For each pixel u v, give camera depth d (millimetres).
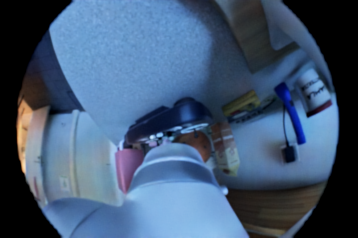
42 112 637
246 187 328
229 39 63
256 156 312
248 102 167
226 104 214
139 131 163
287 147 170
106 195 1076
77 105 1116
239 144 391
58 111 974
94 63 60
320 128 86
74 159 995
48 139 740
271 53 61
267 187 240
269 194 203
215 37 63
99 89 93
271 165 247
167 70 97
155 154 97
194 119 123
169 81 115
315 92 65
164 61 85
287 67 86
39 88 402
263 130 292
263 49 59
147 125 153
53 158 720
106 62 65
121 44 55
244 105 176
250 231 219
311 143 116
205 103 192
